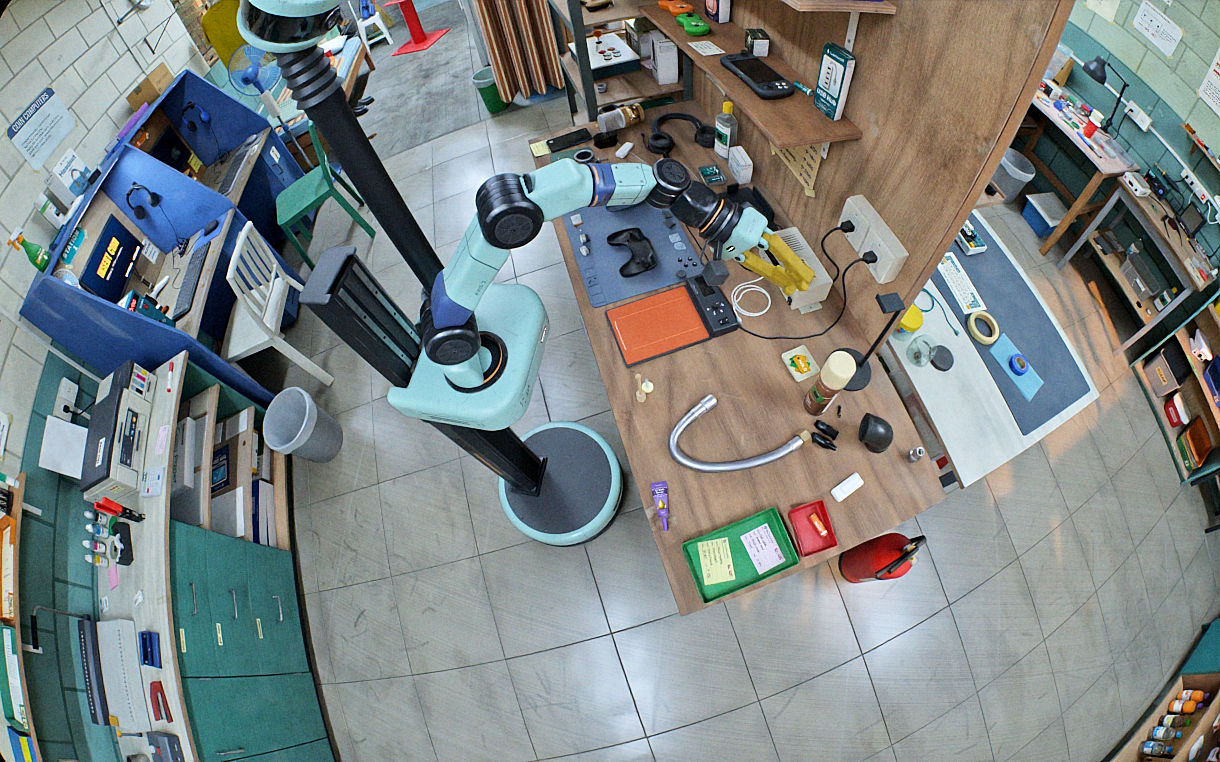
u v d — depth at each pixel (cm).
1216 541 109.0
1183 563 113.0
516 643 147.2
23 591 46.2
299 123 250.5
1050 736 100.9
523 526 146.0
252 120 191.4
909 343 102.0
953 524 149.2
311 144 276.6
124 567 86.9
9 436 56.8
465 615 152.4
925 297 107.3
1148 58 94.0
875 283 93.0
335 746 127.8
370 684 140.7
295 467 183.3
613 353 107.4
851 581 143.6
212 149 190.3
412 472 178.3
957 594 137.5
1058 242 204.1
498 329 77.1
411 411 75.3
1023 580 134.2
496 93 271.9
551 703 137.1
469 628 150.3
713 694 134.7
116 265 118.6
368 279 60.8
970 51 43.4
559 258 218.7
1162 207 121.5
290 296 214.7
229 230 164.4
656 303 111.2
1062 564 132.9
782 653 138.4
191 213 153.4
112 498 93.6
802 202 111.3
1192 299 125.5
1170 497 130.0
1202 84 67.3
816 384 88.0
